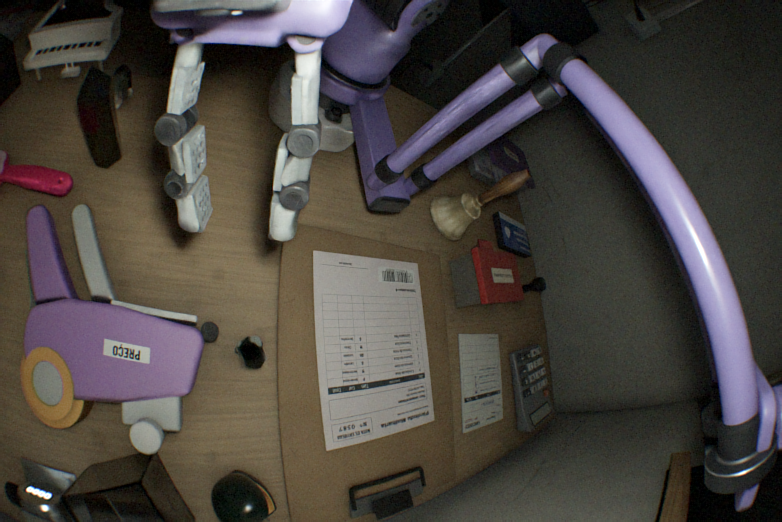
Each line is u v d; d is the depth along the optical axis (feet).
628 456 0.876
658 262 1.503
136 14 0.643
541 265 2.338
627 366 1.588
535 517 0.701
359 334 0.989
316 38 0.227
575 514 0.630
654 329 1.468
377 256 1.146
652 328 1.482
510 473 1.135
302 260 0.944
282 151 0.320
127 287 0.575
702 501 0.298
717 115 1.000
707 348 0.262
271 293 0.857
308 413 0.793
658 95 1.416
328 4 0.178
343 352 0.931
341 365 0.911
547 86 0.518
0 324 0.220
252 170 0.925
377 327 1.043
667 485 0.472
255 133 0.968
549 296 2.239
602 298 1.850
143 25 0.676
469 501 0.942
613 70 1.727
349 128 1.068
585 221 2.029
